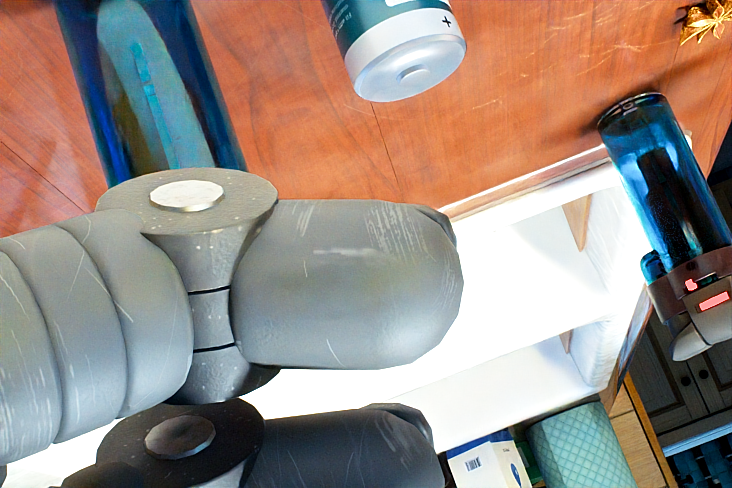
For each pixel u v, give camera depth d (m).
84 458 0.903
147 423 0.139
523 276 1.014
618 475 1.545
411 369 1.010
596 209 0.856
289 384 1.020
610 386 1.511
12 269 0.114
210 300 0.125
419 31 0.316
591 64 0.529
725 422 3.981
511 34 0.473
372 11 0.320
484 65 0.491
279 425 0.136
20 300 0.113
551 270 1.012
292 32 0.412
